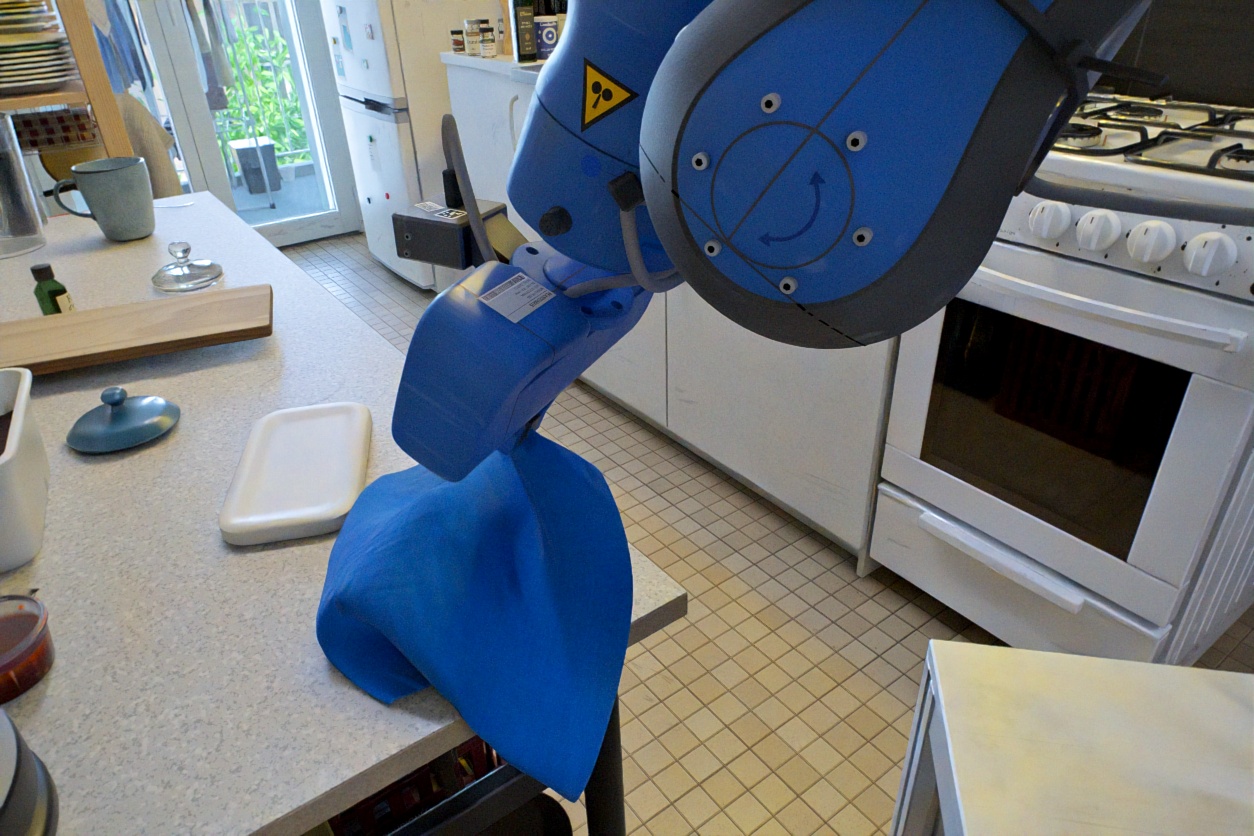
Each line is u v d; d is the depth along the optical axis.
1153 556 1.110
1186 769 0.503
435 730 0.412
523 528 0.488
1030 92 0.179
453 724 0.417
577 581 0.459
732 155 0.198
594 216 0.324
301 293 0.963
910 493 1.454
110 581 0.521
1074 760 0.512
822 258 0.200
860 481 1.505
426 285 2.958
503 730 0.418
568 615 0.462
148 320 0.825
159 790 0.387
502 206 0.411
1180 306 0.983
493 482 0.492
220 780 0.391
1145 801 0.486
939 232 0.195
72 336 0.795
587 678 0.445
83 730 0.420
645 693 1.384
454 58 2.345
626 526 1.787
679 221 0.216
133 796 0.385
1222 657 1.408
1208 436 1.005
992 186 0.191
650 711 1.351
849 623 1.509
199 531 0.564
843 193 0.191
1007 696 0.556
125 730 0.419
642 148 0.233
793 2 0.188
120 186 1.121
